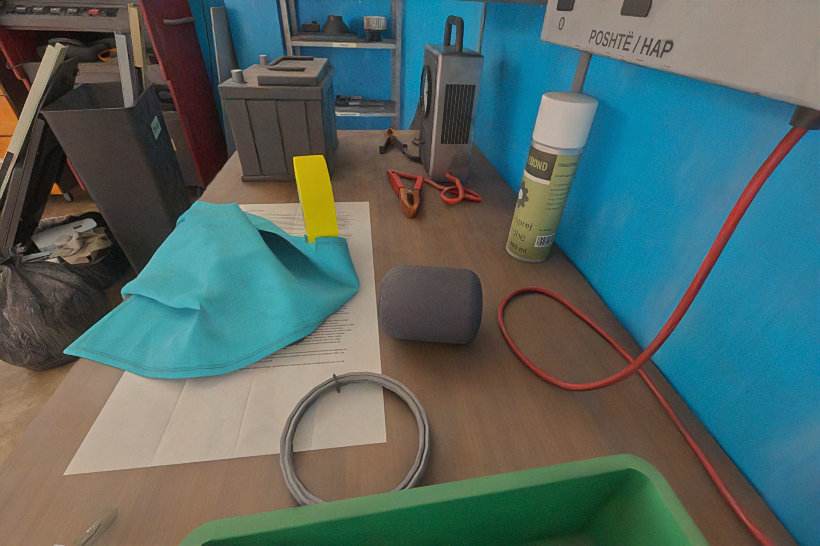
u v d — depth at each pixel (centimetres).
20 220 138.6
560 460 29.6
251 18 217.0
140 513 25.4
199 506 25.9
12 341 119.9
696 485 28.5
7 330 119.2
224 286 39.0
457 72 61.3
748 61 17.9
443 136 67.6
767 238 27.2
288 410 32.2
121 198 143.6
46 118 121.2
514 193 70.9
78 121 124.4
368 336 39.6
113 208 144.6
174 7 202.9
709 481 28.7
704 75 20.2
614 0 27.0
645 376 36.1
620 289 43.5
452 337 35.5
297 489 25.9
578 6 31.3
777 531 26.1
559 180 44.6
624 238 42.4
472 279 35.6
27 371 130.8
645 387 35.7
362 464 28.8
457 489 19.3
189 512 25.6
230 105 62.1
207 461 28.4
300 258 50.3
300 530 17.9
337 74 260.5
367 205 64.2
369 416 32.1
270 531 17.5
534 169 45.3
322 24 241.3
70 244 148.9
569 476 20.1
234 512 25.7
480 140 91.7
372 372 34.3
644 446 30.9
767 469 27.9
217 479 27.4
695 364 33.8
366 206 63.9
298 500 25.6
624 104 41.4
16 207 132.9
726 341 30.7
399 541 20.7
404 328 35.2
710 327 32.1
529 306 44.6
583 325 42.3
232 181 70.0
